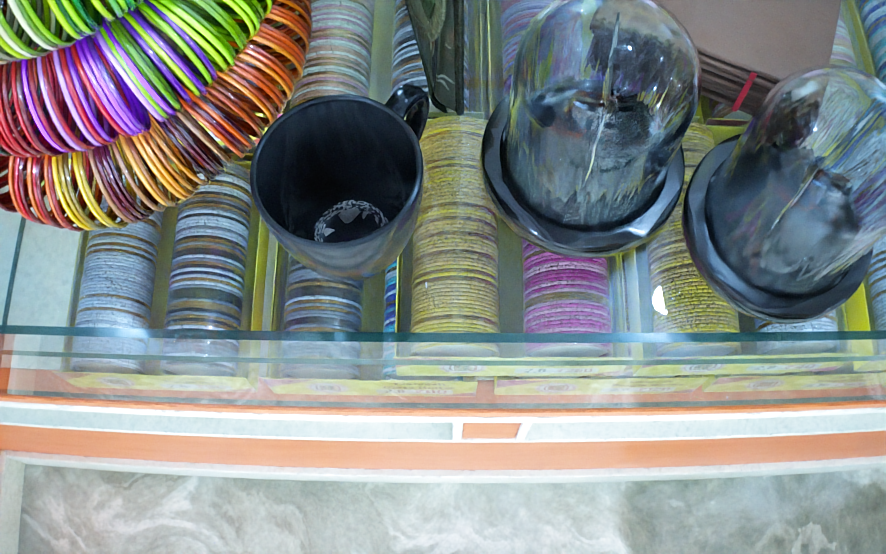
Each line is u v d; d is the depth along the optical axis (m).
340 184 0.504
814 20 0.521
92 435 1.118
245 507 1.382
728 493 1.390
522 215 0.501
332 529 1.371
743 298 0.483
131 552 1.350
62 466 1.390
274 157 0.448
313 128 0.458
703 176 0.511
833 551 1.349
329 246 0.409
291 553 1.356
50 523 1.363
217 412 0.706
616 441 1.082
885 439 1.157
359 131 0.466
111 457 1.322
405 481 1.380
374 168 0.491
